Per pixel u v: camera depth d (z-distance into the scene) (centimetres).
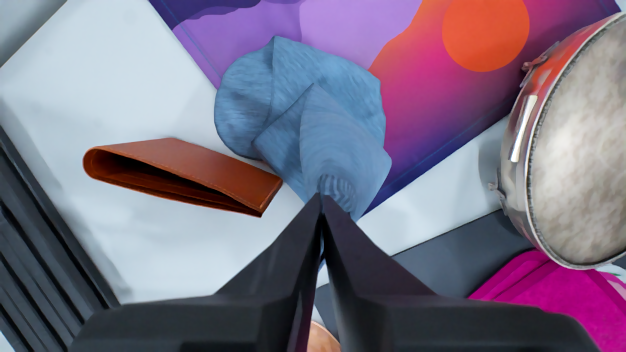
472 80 25.9
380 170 21.1
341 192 12.3
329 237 10.2
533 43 25.1
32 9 30.0
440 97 26.2
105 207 30.3
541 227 21.4
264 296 6.8
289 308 7.1
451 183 27.4
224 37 27.0
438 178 27.5
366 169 16.8
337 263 9.1
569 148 20.0
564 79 19.7
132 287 31.2
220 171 22.8
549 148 20.4
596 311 25.1
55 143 29.8
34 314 28.9
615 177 19.7
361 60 26.3
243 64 25.8
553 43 25.0
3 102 29.7
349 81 25.1
